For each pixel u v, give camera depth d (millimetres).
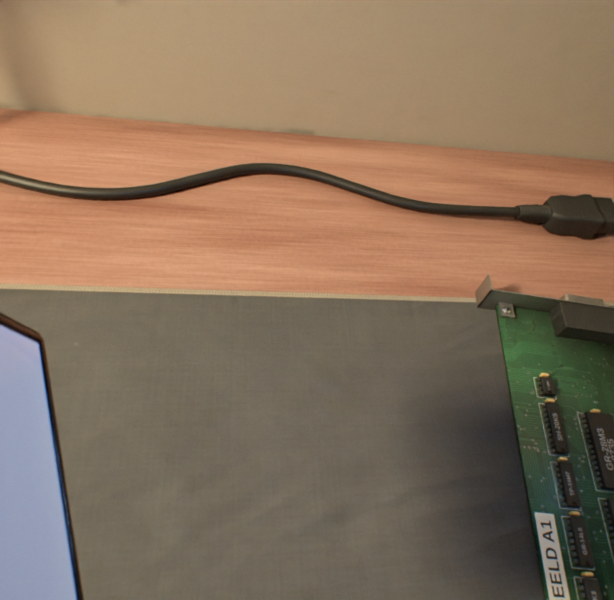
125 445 214
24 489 95
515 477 234
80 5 283
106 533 194
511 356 266
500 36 317
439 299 290
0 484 88
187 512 203
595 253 337
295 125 359
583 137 389
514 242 330
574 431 247
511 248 326
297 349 255
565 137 387
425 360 264
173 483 209
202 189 312
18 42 297
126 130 333
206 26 298
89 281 260
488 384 262
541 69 338
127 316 251
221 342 251
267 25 300
